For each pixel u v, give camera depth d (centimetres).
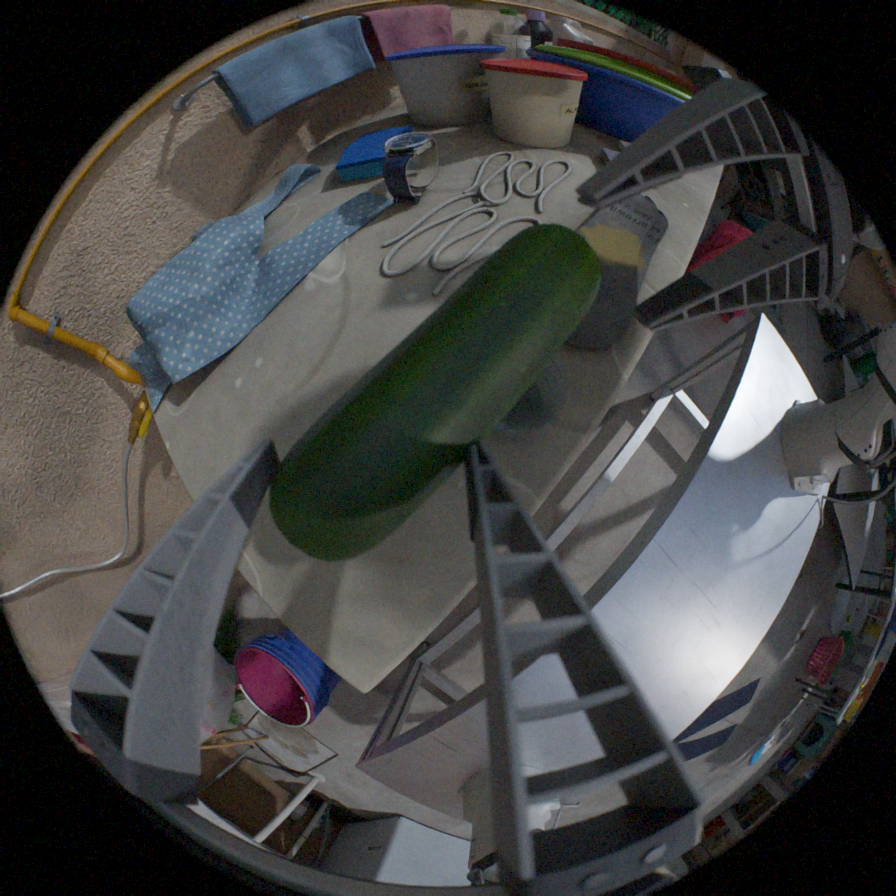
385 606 17.2
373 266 20.1
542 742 31.5
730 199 95.4
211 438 20.0
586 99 15.5
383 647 16.9
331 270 20.6
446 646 78.7
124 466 28.2
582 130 21.2
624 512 91.1
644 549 34.1
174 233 19.3
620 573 34.8
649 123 14.4
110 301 15.9
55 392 11.6
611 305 17.0
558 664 33.4
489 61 10.3
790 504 30.7
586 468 94.1
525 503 17.1
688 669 30.3
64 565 16.6
